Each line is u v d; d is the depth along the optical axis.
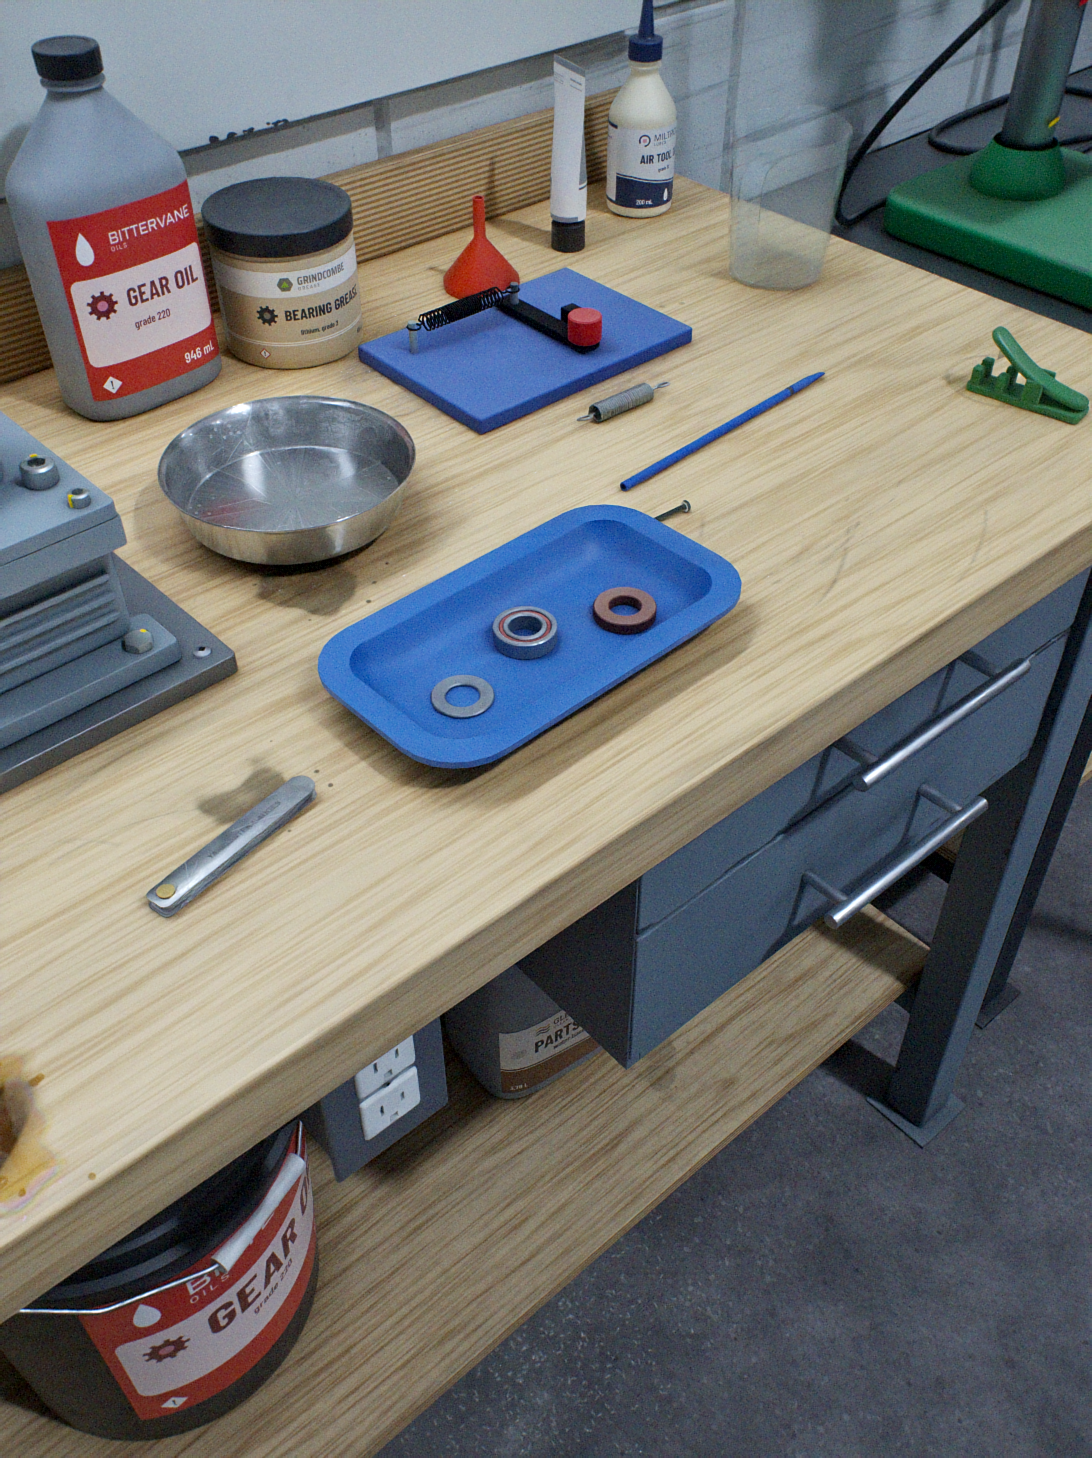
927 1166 1.481
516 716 0.650
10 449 0.661
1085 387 0.933
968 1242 1.418
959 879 1.271
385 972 0.567
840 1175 1.473
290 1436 1.076
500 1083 1.273
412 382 0.926
